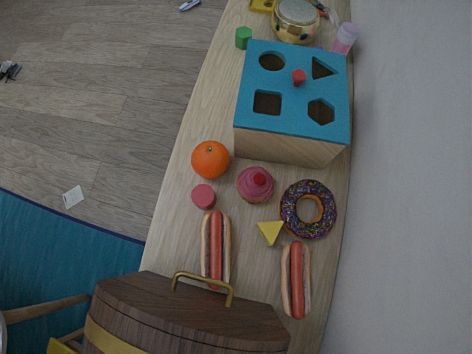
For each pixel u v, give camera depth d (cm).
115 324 20.6
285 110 34.7
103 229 101.0
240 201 44.0
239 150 42.9
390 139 31.9
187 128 48.2
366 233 33.6
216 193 44.5
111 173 108.6
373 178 35.3
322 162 41.7
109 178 107.9
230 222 42.9
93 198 105.2
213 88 50.9
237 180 42.0
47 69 129.5
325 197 40.7
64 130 115.8
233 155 46.5
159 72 124.6
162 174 108.2
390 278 24.5
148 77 123.8
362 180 39.2
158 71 124.8
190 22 135.7
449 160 19.0
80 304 90.8
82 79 125.3
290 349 36.3
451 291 15.0
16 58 135.2
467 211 15.6
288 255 38.2
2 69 125.6
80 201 104.8
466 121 17.1
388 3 35.3
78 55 131.3
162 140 112.9
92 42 134.1
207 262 38.8
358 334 27.0
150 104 118.8
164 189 44.7
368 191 36.1
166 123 115.5
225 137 47.6
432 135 22.3
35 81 127.1
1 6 161.5
